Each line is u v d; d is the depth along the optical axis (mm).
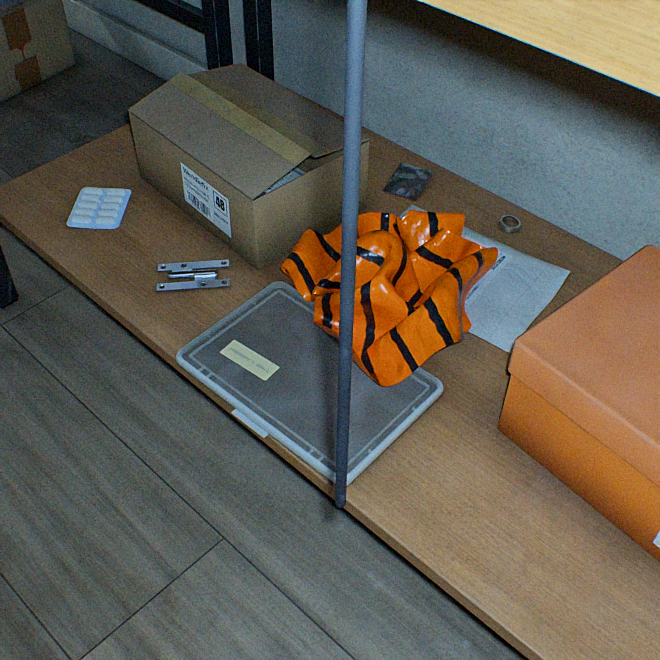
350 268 342
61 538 849
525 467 723
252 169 858
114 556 835
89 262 913
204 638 775
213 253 924
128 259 917
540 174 1027
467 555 663
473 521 685
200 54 1413
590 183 980
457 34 1002
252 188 842
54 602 799
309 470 722
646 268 731
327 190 911
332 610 796
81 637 774
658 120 872
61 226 958
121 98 1470
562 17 268
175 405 975
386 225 907
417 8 1025
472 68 1014
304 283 852
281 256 920
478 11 291
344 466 448
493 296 863
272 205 860
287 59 1256
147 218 969
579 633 616
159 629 781
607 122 919
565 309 693
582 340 668
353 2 259
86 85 1504
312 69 1228
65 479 900
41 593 805
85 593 806
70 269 905
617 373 643
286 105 953
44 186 1013
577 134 956
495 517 688
